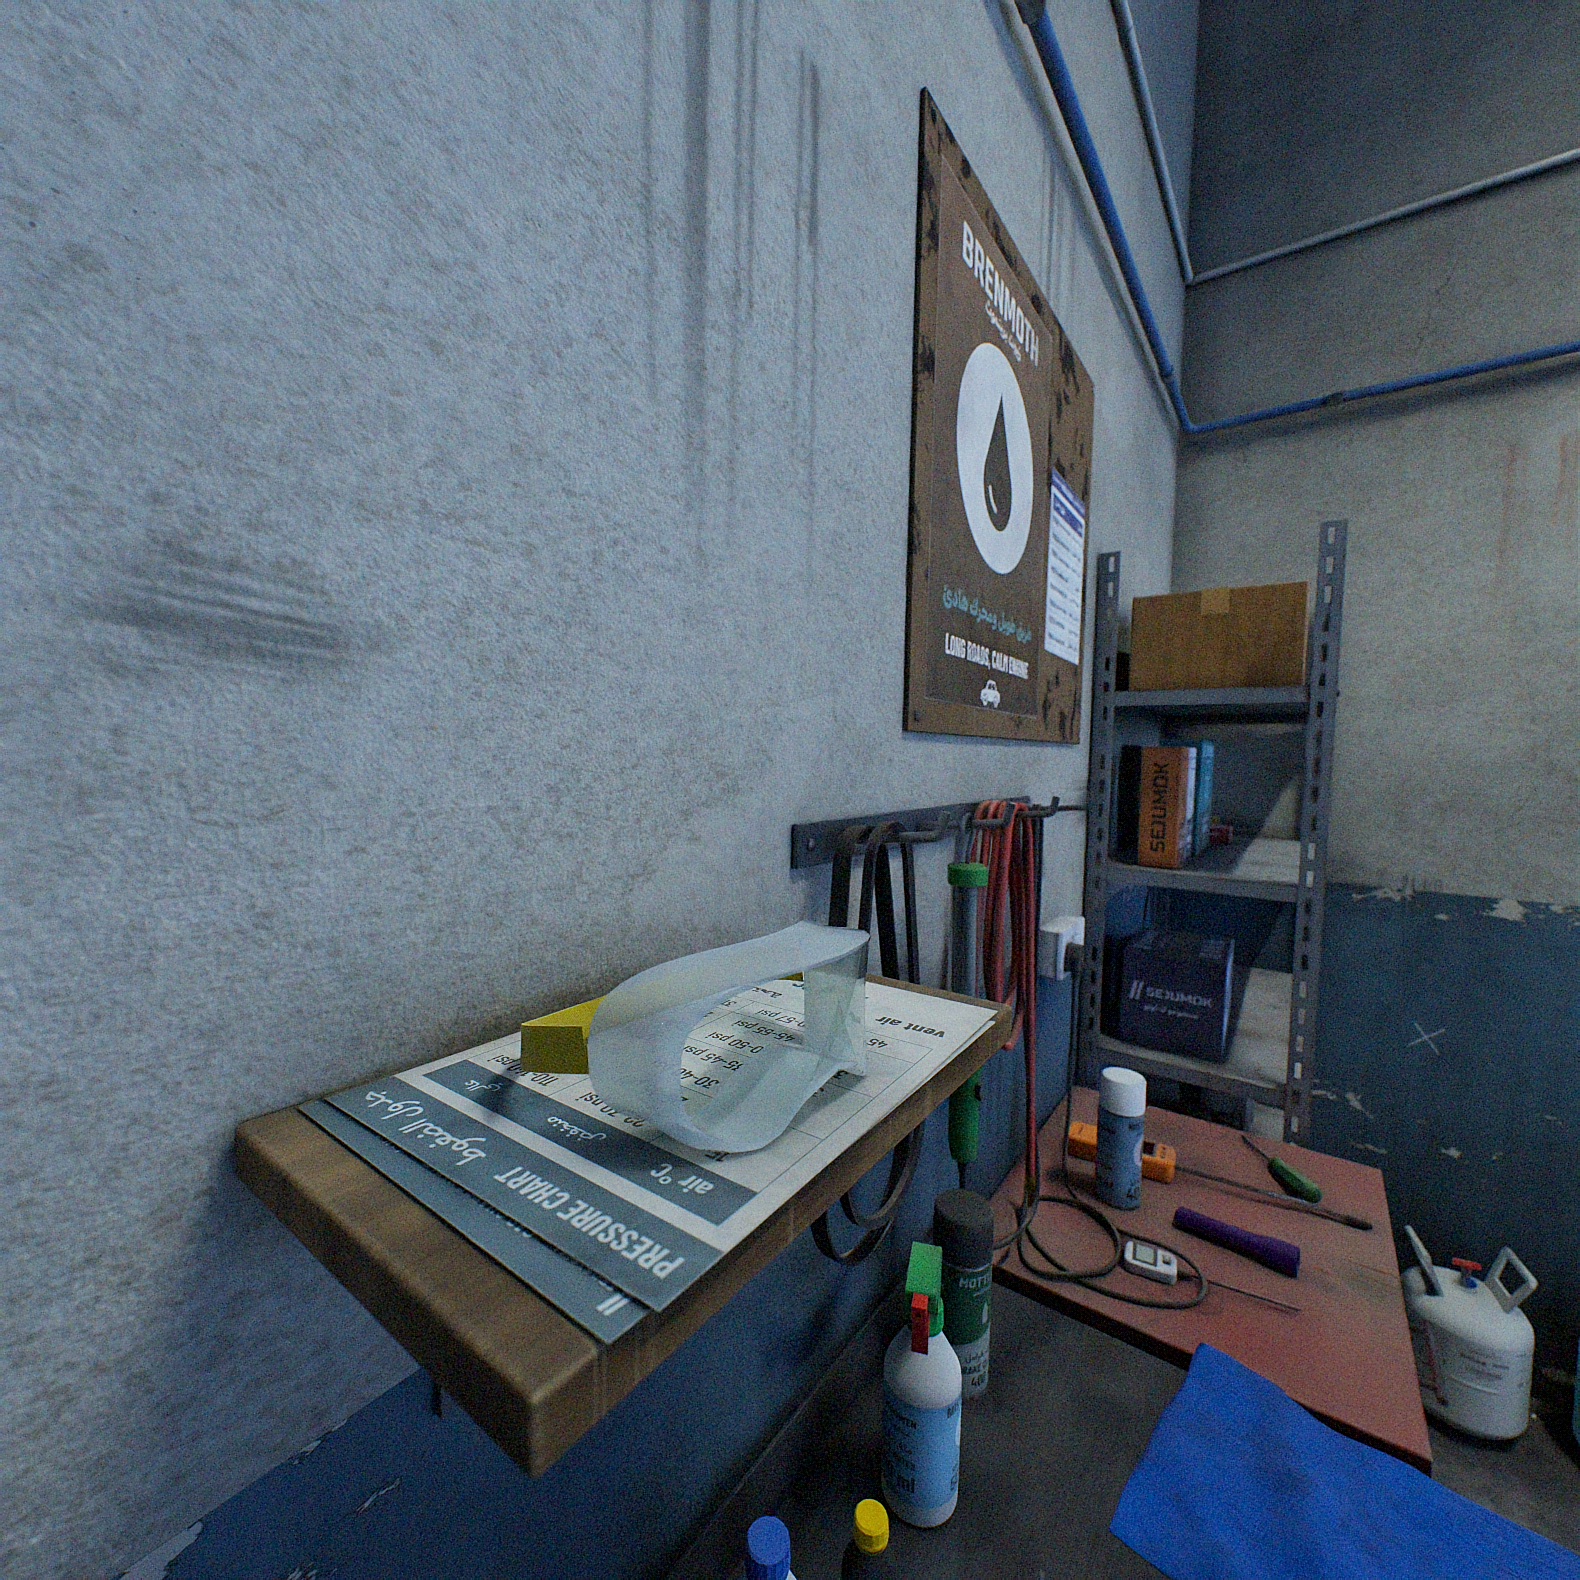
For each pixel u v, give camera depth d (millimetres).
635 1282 214
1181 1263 966
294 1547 336
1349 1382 785
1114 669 1442
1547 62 1684
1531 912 1754
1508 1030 1786
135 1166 283
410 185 348
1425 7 1804
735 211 535
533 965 426
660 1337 214
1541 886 1742
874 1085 347
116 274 266
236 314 295
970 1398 755
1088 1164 1198
